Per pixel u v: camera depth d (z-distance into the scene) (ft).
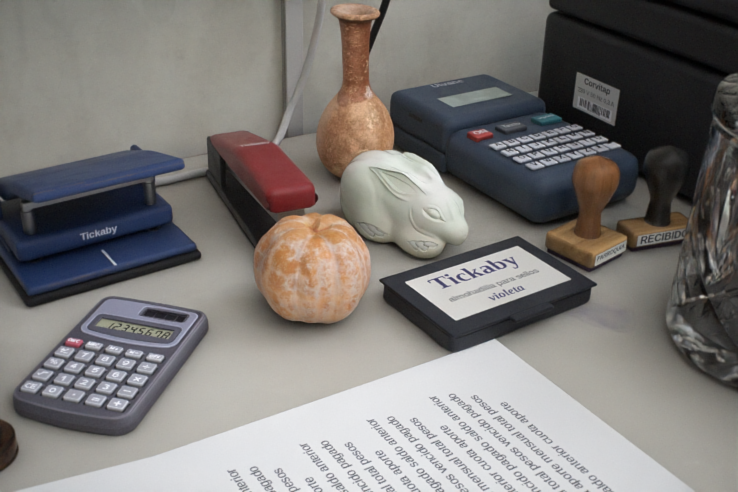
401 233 2.076
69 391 1.580
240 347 1.778
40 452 1.508
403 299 1.857
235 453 1.513
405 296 1.861
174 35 2.441
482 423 1.590
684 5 2.223
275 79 2.644
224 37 2.513
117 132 2.474
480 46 2.959
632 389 1.690
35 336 1.792
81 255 1.989
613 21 2.416
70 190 1.788
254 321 1.856
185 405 1.623
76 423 1.544
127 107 2.459
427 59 2.878
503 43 3.000
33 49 2.274
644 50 2.357
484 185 2.312
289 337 1.811
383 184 2.097
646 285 2.009
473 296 1.864
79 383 1.600
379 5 2.712
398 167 2.120
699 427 1.600
